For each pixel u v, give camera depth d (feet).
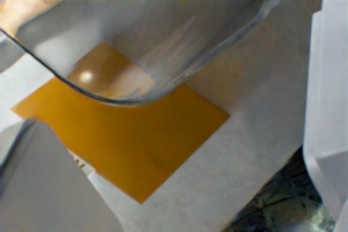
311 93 0.343
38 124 0.469
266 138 1.292
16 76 1.579
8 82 1.604
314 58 0.364
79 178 0.489
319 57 0.354
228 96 1.292
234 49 1.235
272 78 1.222
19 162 0.442
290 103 1.227
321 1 1.105
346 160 0.298
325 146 0.301
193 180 1.442
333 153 0.297
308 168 0.310
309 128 0.323
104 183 1.596
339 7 0.380
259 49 1.208
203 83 1.308
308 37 1.148
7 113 1.661
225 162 1.373
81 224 0.475
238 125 1.312
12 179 0.432
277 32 1.174
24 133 0.466
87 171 1.160
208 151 1.382
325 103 0.323
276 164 1.308
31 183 0.445
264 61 1.214
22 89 1.590
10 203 0.424
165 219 1.545
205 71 1.292
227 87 1.283
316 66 0.358
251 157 1.332
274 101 1.243
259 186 1.356
